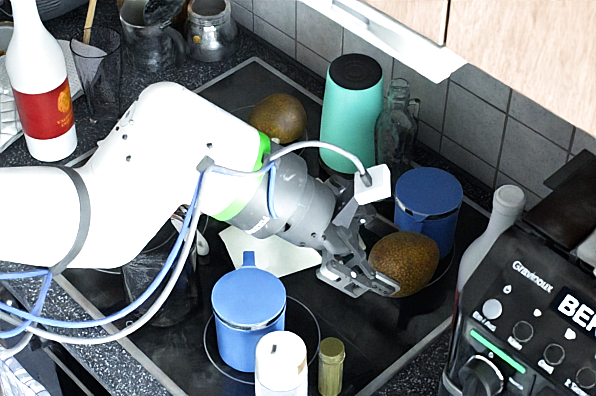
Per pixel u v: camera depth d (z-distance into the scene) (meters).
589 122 0.857
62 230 1.061
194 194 1.063
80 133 1.614
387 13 0.977
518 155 1.450
